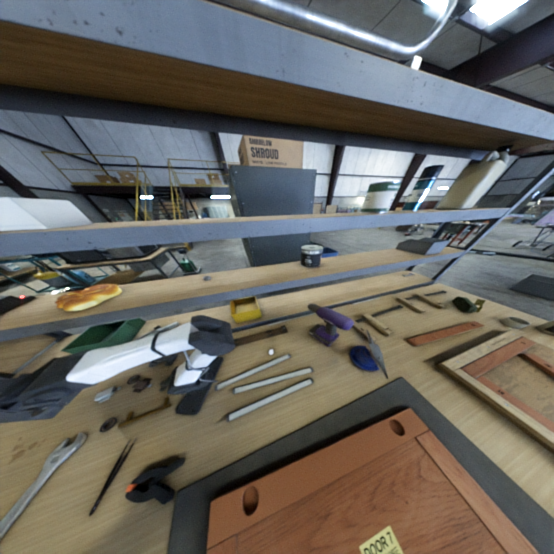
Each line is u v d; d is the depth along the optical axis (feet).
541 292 6.566
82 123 19.545
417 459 1.057
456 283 7.997
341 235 22.104
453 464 1.026
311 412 1.354
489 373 1.581
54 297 1.655
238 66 0.682
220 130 1.225
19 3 0.478
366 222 1.586
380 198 1.669
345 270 2.148
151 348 0.838
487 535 0.810
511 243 15.393
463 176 1.987
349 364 1.756
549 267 9.612
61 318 1.319
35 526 0.892
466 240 17.133
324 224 1.440
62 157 17.664
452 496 0.920
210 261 12.462
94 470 1.080
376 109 1.160
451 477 0.978
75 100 0.946
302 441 1.179
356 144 1.595
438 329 2.212
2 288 8.808
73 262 6.462
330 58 0.746
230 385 1.579
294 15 0.793
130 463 1.106
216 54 0.644
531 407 1.312
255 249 5.992
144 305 1.470
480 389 1.399
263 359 1.842
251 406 1.381
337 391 1.503
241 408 1.394
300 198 5.103
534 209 29.562
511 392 1.419
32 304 1.537
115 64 0.752
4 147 12.832
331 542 0.803
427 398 1.430
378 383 1.561
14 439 1.240
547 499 0.930
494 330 2.168
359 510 0.885
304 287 8.011
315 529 0.837
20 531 0.879
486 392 1.376
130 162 23.243
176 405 1.429
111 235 0.984
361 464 1.036
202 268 11.010
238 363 1.802
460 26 10.914
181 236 1.121
